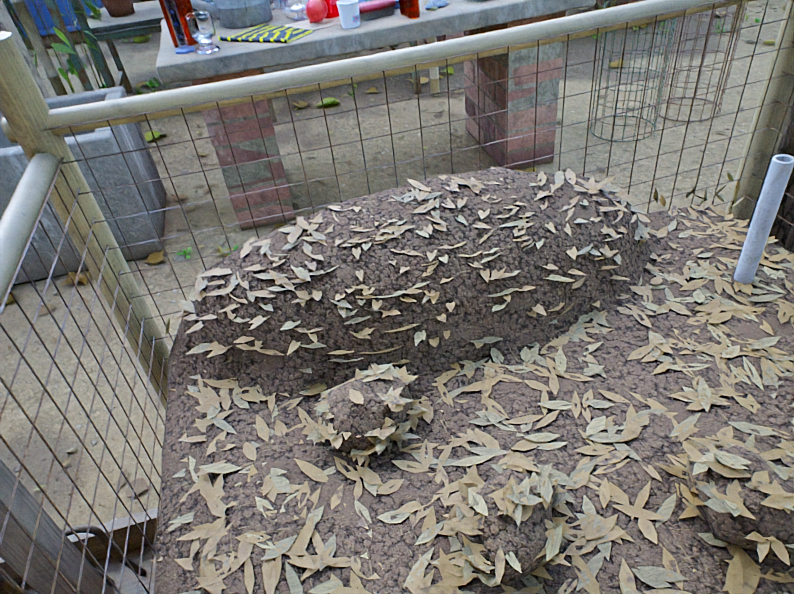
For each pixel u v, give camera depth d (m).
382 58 0.831
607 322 0.891
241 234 2.268
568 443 0.735
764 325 0.853
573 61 3.343
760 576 0.596
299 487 0.719
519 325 0.860
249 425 0.807
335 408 0.748
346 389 0.761
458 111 2.973
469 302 0.835
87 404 1.658
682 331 0.860
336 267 0.845
